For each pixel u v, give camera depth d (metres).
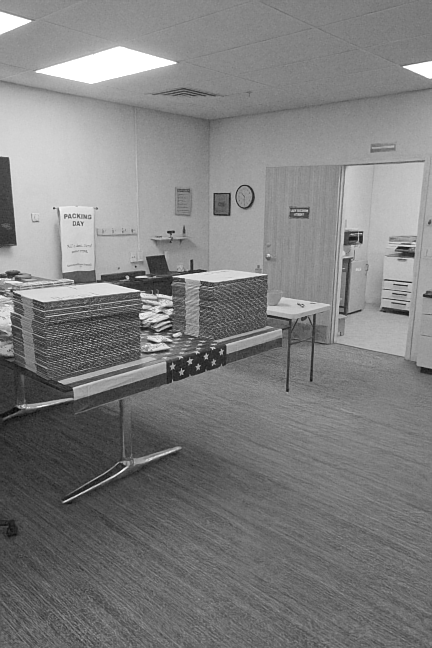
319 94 5.327
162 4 2.982
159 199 6.557
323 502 2.924
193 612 2.137
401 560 2.464
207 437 3.713
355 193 8.187
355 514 2.816
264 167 6.499
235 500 2.931
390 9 3.041
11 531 2.588
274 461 3.378
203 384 4.800
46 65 4.334
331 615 2.132
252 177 6.648
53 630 2.049
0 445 3.572
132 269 6.421
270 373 5.133
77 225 5.546
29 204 5.319
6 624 2.079
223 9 3.045
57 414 4.095
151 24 3.311
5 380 4.864
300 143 6.105
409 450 3.557
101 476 3.030
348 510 2.852
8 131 5.053
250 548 2.529
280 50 3.829
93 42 3.699
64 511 2.818
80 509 2.836
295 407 4.279
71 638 2.012
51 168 5.432
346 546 2.555
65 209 5.426
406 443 3.661
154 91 5.245
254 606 2.172
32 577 2.330
